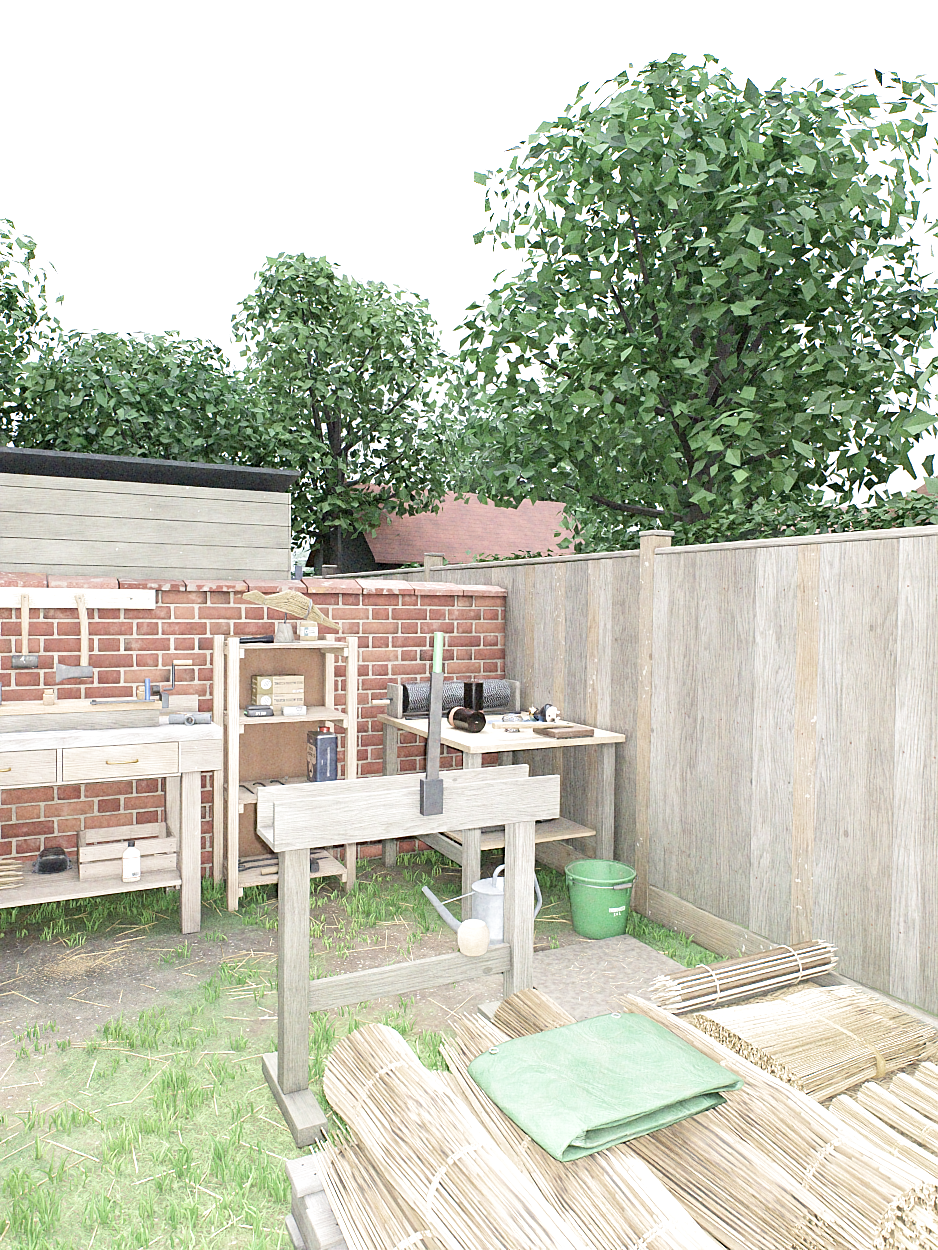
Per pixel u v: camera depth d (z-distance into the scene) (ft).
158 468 14.311
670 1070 5.319
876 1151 4.807
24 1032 8.906
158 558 14.120
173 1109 7.676
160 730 11.495
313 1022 8.912
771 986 8.652
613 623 13.218
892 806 8.929
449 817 8.047
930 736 8.525
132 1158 6.995
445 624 15.728
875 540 9.078
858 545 9.276
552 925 12.195
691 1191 4.785
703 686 11.432
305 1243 5.939
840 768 9.506
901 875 8.818
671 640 12.013
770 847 10.384
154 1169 6.863
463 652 15.906
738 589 10.852
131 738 11.241
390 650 15.252
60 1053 8.600
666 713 12.101
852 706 9.344
